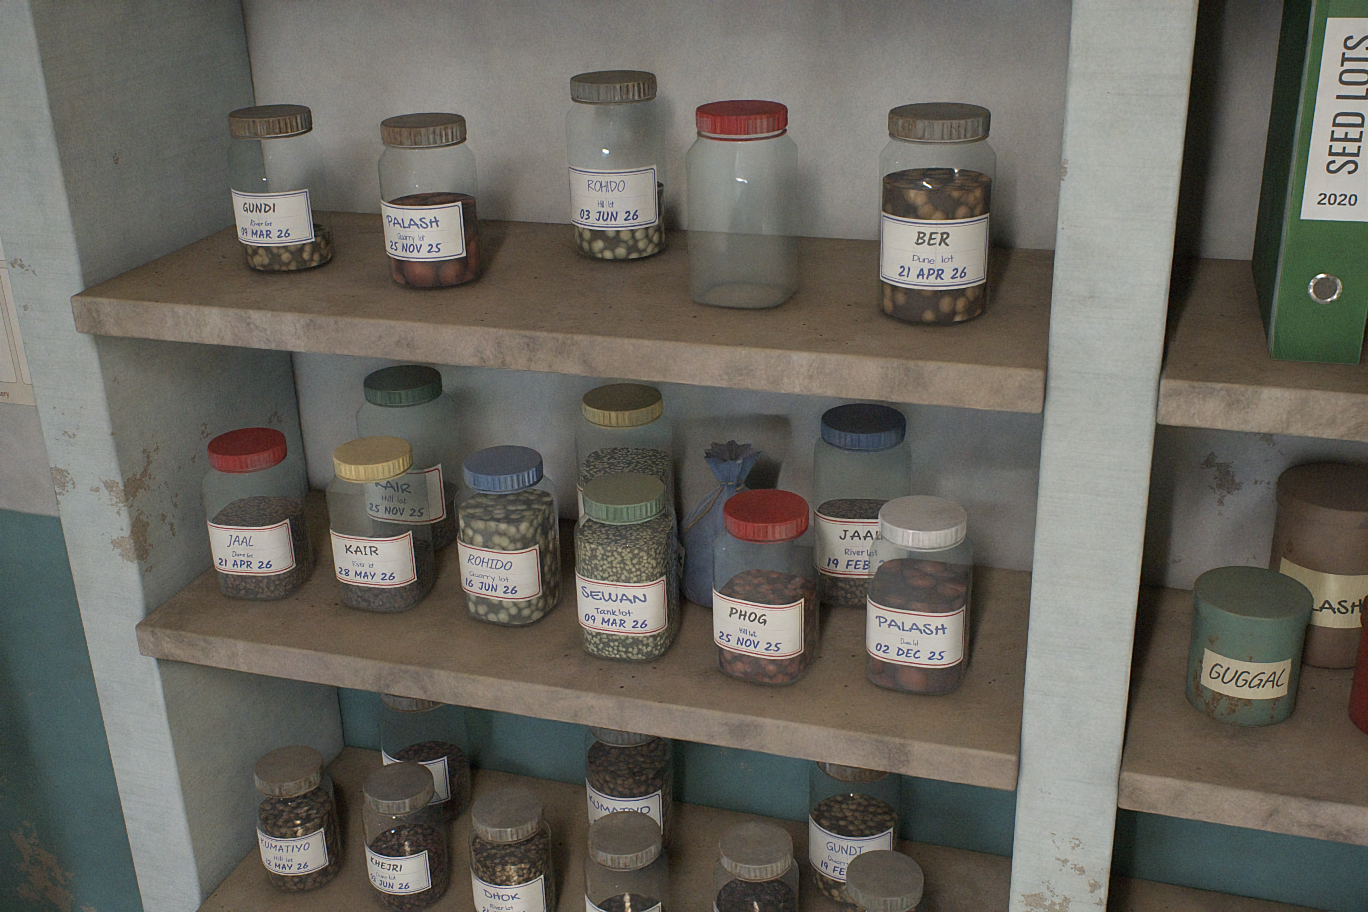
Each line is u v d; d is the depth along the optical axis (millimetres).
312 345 1267
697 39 1405
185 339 1304
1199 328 1159
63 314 1360
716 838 1689
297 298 1299
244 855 1684
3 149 1309
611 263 1373
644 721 1313
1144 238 1046
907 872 1410
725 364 1158
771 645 1300
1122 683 1182
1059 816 1246
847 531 1410
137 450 1437
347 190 1579
